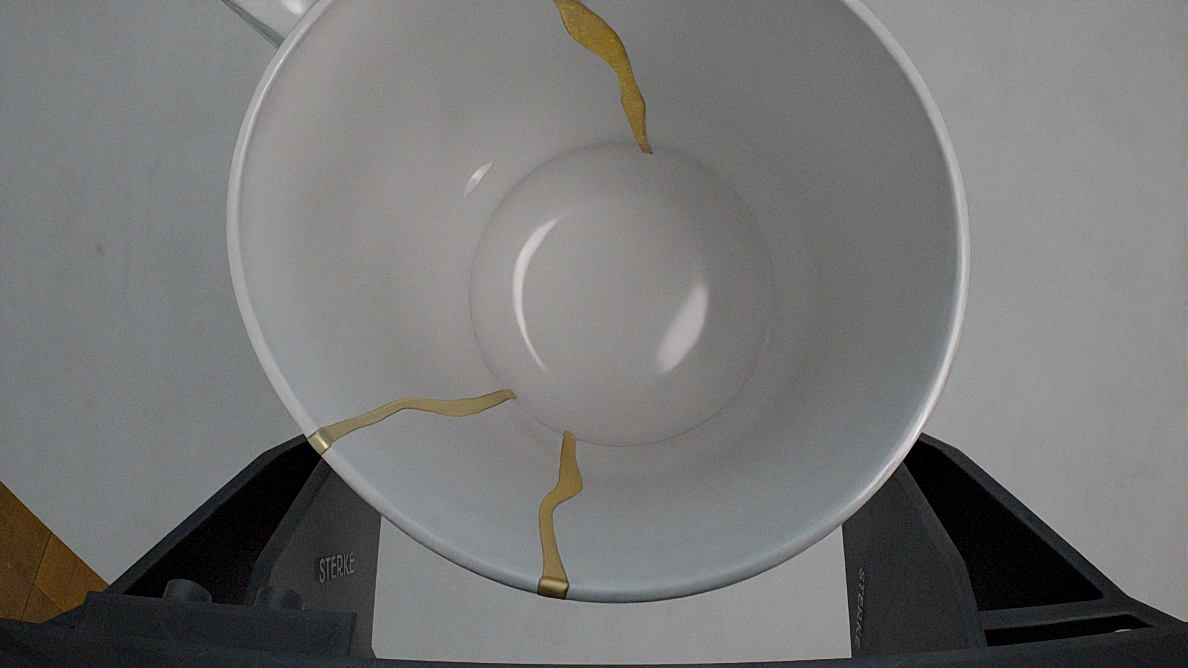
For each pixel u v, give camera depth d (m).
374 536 0.126
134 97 0.438
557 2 0.122
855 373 0.124
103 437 0.467
